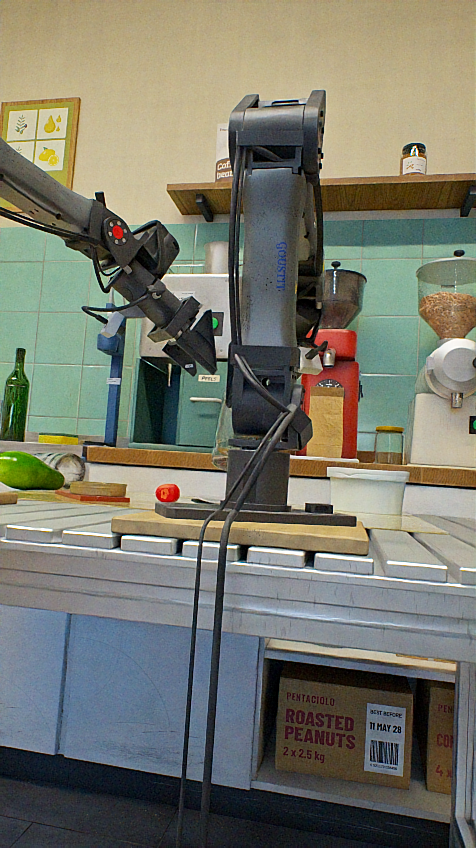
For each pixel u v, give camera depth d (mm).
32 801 1434
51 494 966
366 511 1058
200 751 1387
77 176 2268
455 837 1080
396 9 2078
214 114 2179
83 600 484
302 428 552
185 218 2162
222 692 1389
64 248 2243
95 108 2281
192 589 468
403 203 1958
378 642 435
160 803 1461
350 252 2022
